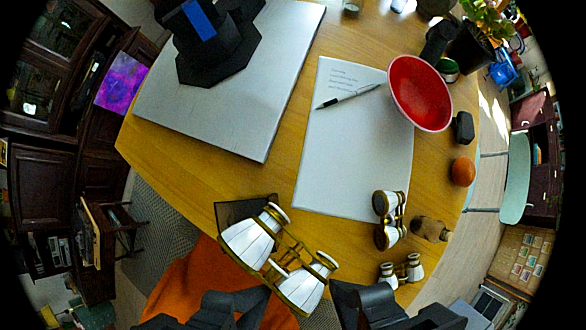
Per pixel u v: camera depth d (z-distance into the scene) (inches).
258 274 4.58
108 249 28.41
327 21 12.14
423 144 10.43
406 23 11.10
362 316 2.31
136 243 46.19
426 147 10.38
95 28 15.68
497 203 29.31
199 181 12.44
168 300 16.28
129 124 14.23
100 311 36.76
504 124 29.68
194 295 20.40
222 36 9.77
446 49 10.02
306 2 11.89
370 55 11.43
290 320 20.99
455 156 9.86
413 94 10.18
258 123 11.47
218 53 10.88
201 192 12.36
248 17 12.08
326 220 11.08
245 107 11.68
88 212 25.44
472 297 26.31
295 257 5.00
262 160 11.25
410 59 8.67
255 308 4.15
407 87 10.20
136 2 27.49
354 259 10.58
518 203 6.68
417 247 9.89
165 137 13.23
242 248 4.42
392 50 11.19
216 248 23.14
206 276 22.87
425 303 31.93
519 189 7.08
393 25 11.29
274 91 11.50
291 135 11.79
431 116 9.27
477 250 29.81
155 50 37.48
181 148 12.89
